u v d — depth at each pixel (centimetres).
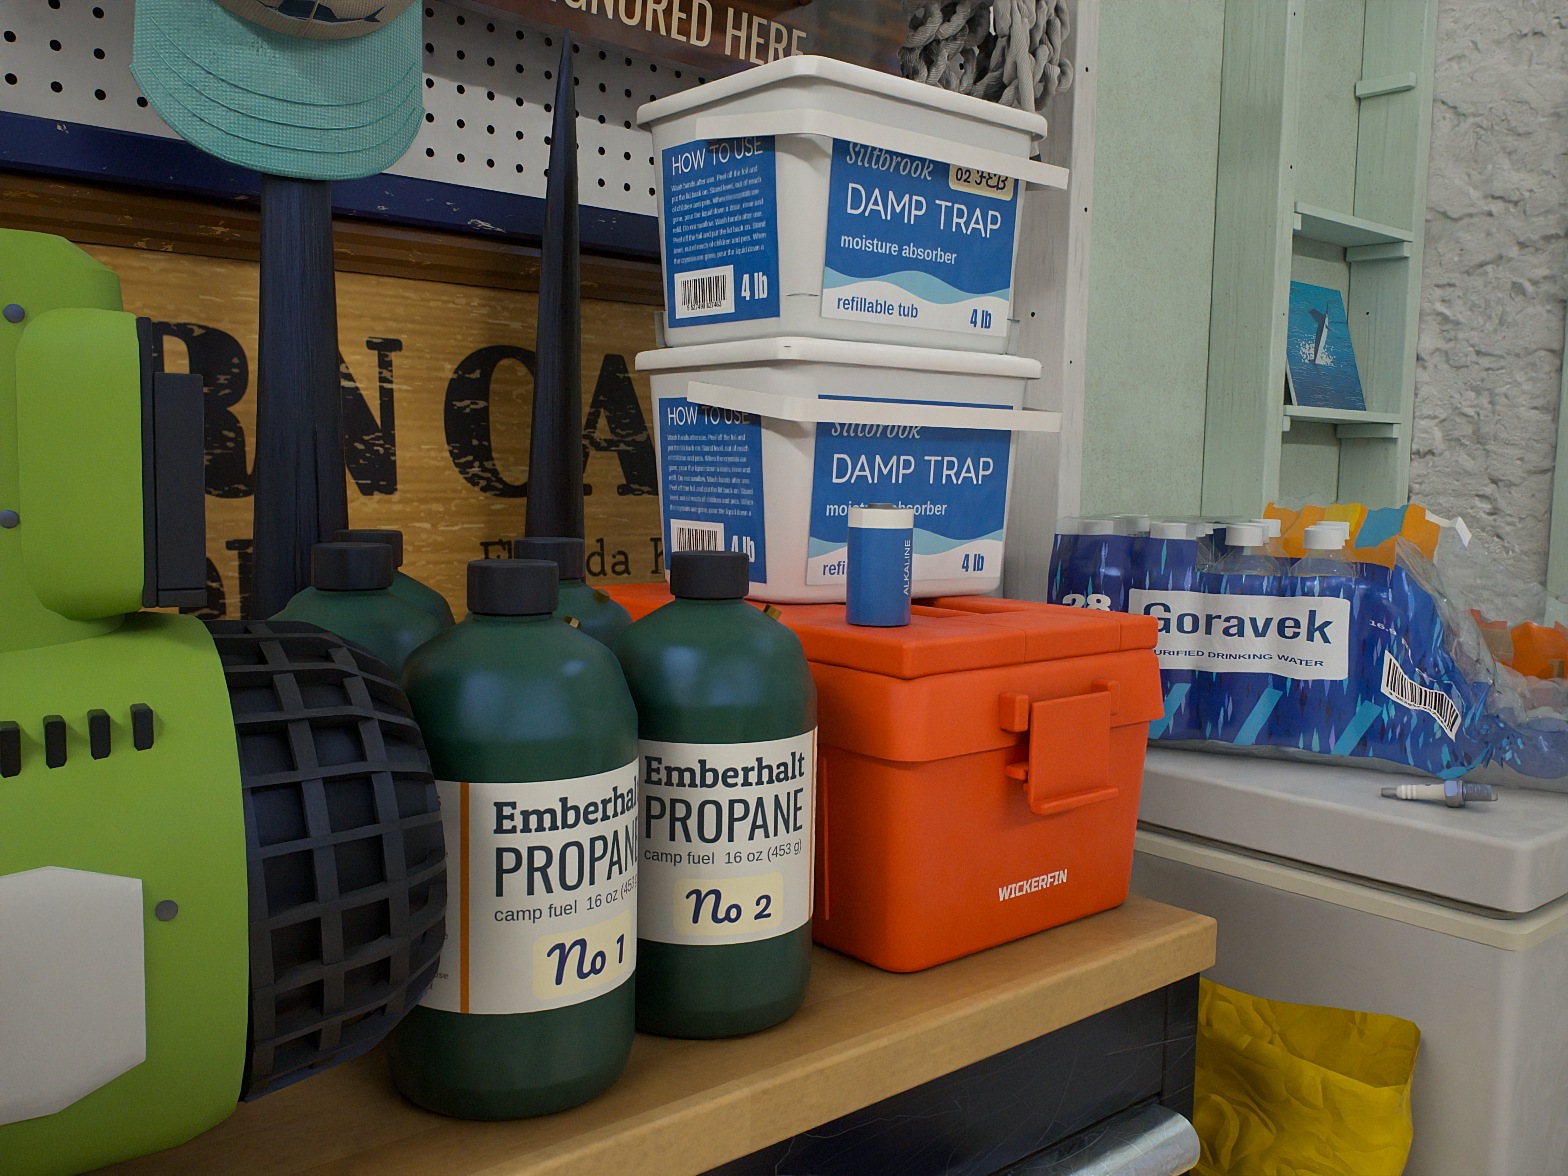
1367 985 105.0
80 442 40.0
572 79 88.4
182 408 40.8
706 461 81.5
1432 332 193.1
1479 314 188.1
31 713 38.2
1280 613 119.7
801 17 111.3
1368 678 116.9
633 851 53.3
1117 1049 71.4
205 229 82.1
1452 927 99.7
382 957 42.4
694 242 81.8
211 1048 39.5
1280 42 166.1
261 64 72.2
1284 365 171.1
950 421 79.6
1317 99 187.8
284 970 41.0
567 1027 50.6
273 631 46.8
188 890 38.4
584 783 50.2
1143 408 167.5
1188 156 169.3
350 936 42.6
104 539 40.3
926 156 77.0
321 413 76.2
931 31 122.8
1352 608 117.4
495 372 95.9
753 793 57.0
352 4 70.1
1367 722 117.3
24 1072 36.3
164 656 41.1
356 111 75.3
